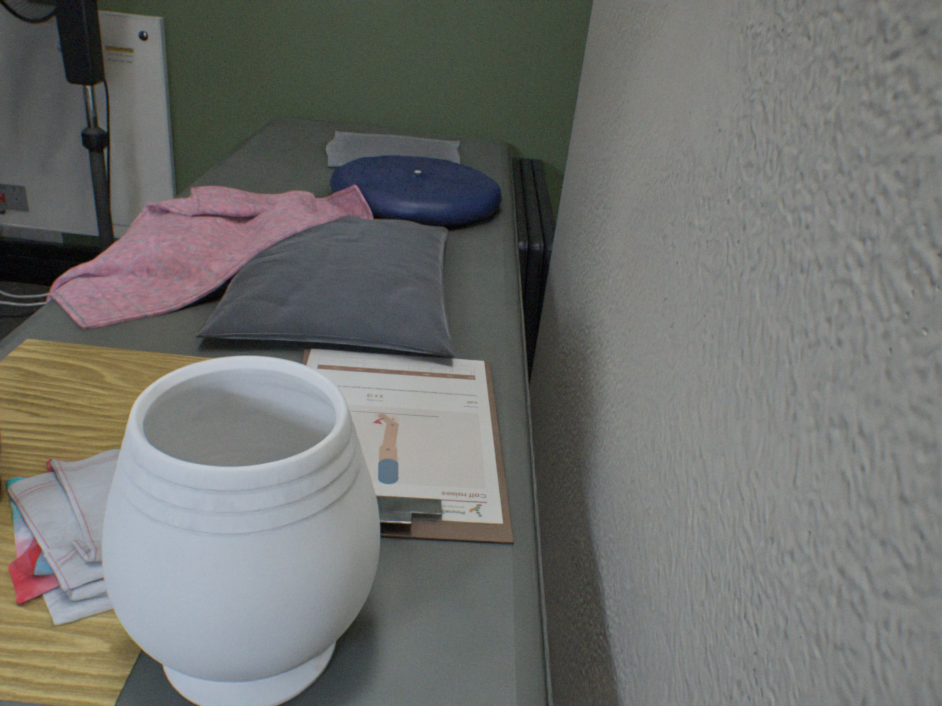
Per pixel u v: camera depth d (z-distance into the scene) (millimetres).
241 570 425
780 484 380
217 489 413
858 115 341
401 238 1141
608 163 947
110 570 455
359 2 1948
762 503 398
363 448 772
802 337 373
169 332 946
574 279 1123
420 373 913
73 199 2170
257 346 938
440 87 2038
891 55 319
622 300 785
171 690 518
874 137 325
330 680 537
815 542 339
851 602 305
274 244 1076
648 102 762
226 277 1022
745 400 436
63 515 627
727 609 429
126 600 446
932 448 265
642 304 699
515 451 804
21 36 1970
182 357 896
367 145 1810
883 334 303
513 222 1485
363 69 2024
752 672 388
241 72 2039
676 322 587
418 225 1239
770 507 388
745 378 439
